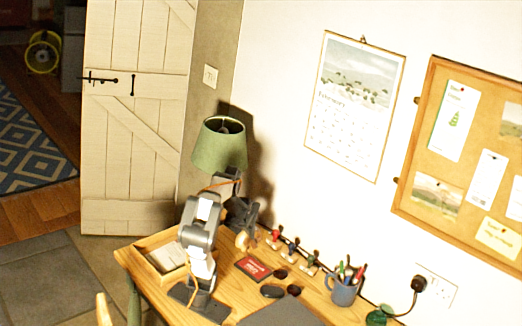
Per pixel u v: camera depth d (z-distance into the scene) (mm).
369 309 1277
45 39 4413
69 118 3707
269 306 1225
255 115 1699
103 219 2355
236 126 1634
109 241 2344
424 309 1188
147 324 1830
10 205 2440
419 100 1204
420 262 1207
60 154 3119
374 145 1323
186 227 1053
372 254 1326
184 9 2225
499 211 1044
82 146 2244
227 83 1809
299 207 1544
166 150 2348
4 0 5668
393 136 1284
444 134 1161
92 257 2189
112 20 2162
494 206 1054
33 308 1769
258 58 1684
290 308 1227
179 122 2355
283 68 1595
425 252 1197
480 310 1067
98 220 2348
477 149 1094
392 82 1281
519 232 1003
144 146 2332
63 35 4065
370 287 1327
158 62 2263
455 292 1113
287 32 1579
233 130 1647
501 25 1064
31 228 2294
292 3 1561
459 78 1134
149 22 2211
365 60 1346
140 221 2415
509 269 1006
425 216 1193
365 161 1345
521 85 1009
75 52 4141
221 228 1605
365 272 1342
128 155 2319
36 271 1994
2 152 2963
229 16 1794
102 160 2287
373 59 1327
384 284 1291
